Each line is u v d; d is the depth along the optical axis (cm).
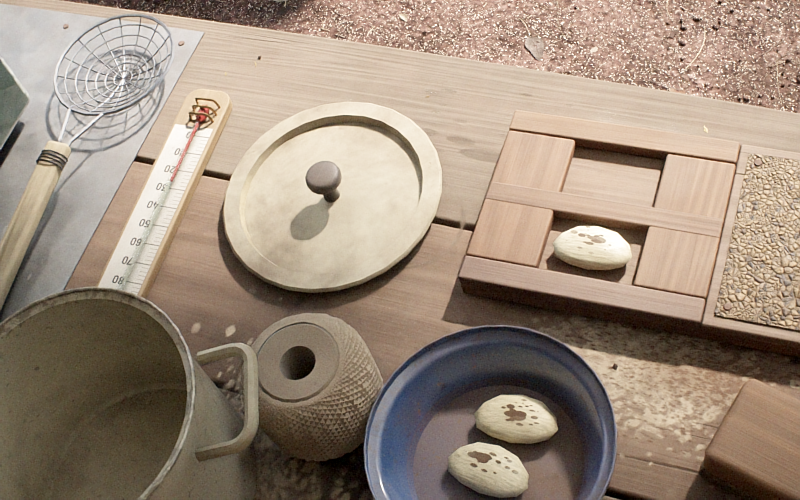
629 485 69.3
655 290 73.2
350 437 71.2
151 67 95.8
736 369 71.5
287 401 68.6
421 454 72.8
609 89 84.8
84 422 79.0
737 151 77.2
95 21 100.2
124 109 91.1
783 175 75.5
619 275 75.4
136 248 85.3
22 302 86.0
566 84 85.9
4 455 71.9
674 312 72.1
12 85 92.1
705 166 77.1
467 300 78.3
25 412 73.7
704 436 69.9
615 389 72.6
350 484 73.2
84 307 70.1
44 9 102.9
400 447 71.8
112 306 69.7
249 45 94.8
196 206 87.3
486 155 84.1
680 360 72.8
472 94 87.3
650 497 68.7
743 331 70.7
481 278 76.3
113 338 73.6
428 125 86.6
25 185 92.1
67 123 91.4
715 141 77.9
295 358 71.6
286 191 85.6
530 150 80.8
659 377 72.4
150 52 95.5
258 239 83.9
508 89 86.8
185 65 95.0
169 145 89.8
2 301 84.8
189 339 81.4
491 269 76.5
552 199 78.3
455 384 73.7
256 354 70.7
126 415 78.7
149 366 77.0
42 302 69.5
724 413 70.3
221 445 63.3
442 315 78.1
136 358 76.0
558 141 80.7
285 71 92.5
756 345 71.4
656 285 73.4
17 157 93.9
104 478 76.6
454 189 83.1
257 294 82.1
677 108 82.7
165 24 95.0
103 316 71.1
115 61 96.5
